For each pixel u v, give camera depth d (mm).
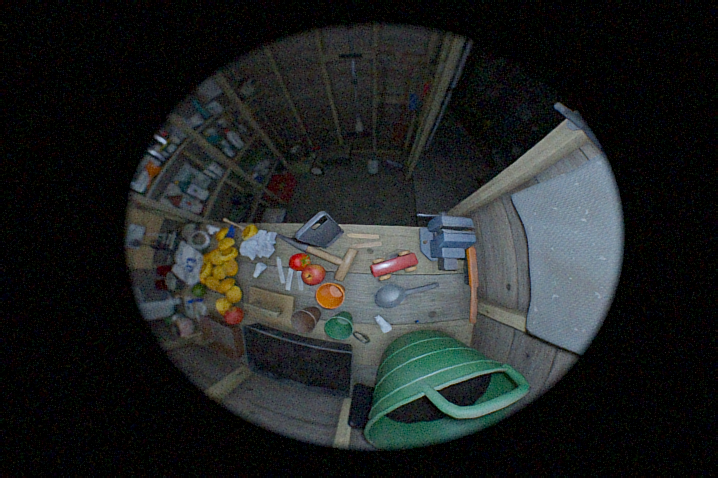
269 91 607
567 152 91
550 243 112
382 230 392
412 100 692
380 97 797
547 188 111
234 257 341
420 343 225
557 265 97
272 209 1321
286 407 146
